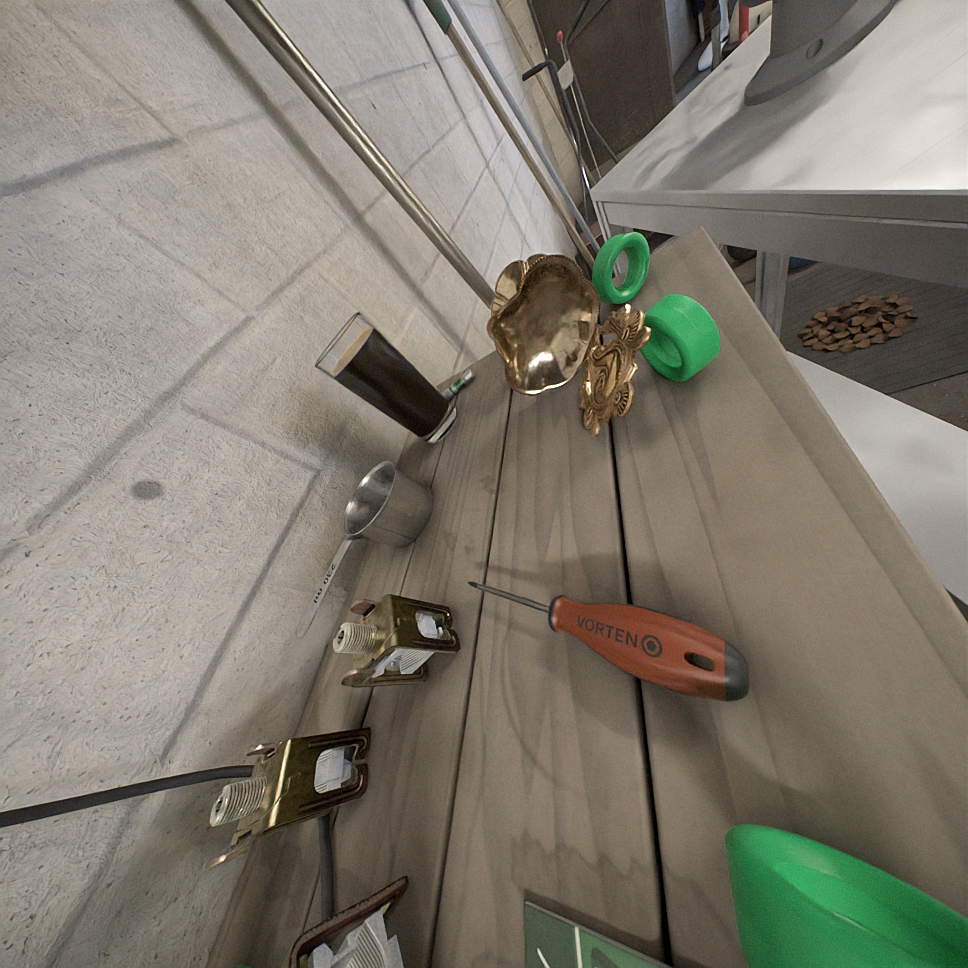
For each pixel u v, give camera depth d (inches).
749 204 10.00
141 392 8.52
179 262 9.89
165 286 9.46
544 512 7.63
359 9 21.91
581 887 4.01
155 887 6.95
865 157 7.63
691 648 3.82
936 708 3.09
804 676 3.73
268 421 11.03
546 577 6.67
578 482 7.44
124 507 7.81
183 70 11.26
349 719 8.26
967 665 3.10
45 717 6.31
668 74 74.27
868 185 7.19
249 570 9.63
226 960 6.86
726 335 6.90
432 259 22.64
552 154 91.17
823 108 9.53
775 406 5.49
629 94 81.18
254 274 11.76
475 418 12.44
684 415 6.55
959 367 25.63
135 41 10.22
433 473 12.38
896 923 2.51
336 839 6.65
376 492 11.94
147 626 7.69
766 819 3.39
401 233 20.17
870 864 2.90
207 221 10.82
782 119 10.56
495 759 5.45
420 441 14.79
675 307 5.82
